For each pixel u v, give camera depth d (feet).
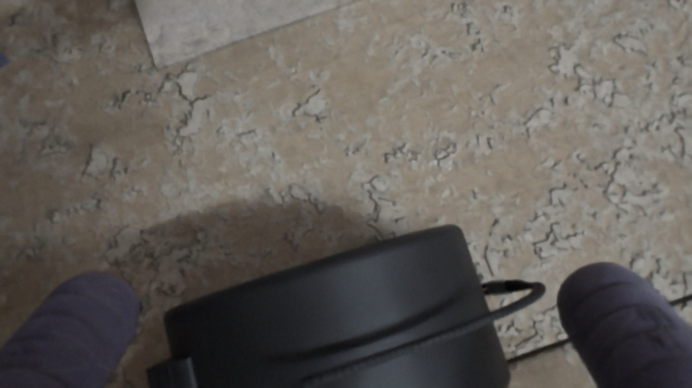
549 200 0.502
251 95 0.529
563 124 0.513
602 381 0.267
